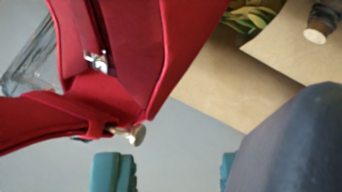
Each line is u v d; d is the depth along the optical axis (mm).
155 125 886
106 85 497
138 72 468
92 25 440
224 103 719
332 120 51
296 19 553
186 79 710
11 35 869
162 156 879
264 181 53
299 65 581
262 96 709
